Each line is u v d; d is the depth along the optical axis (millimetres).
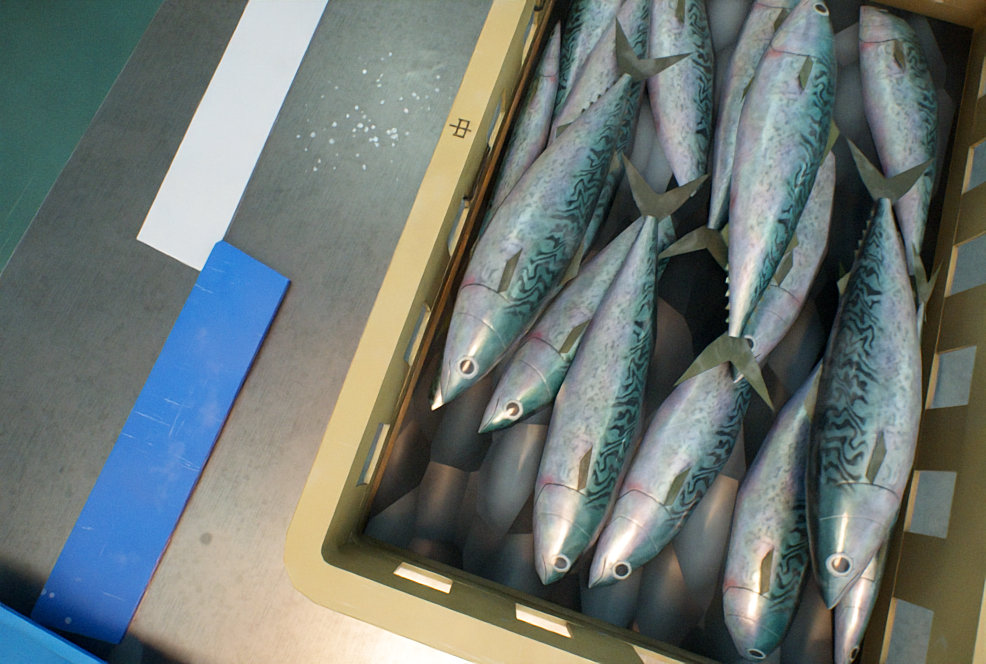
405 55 537
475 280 405
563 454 418
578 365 434
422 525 430
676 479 423
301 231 501
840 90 505
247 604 436
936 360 441
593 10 513
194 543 446
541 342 449
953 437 397
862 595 398
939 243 479
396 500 434
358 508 420
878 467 370
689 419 435
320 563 343
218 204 502
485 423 442
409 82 531
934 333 450
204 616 434
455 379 399
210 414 459
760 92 438
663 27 504
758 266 420
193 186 506
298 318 484
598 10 514
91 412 469
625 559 416
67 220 505
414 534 429
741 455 438
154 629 433
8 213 1424
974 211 449
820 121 427
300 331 481
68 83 1503
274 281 481
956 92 503
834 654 406
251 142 514
